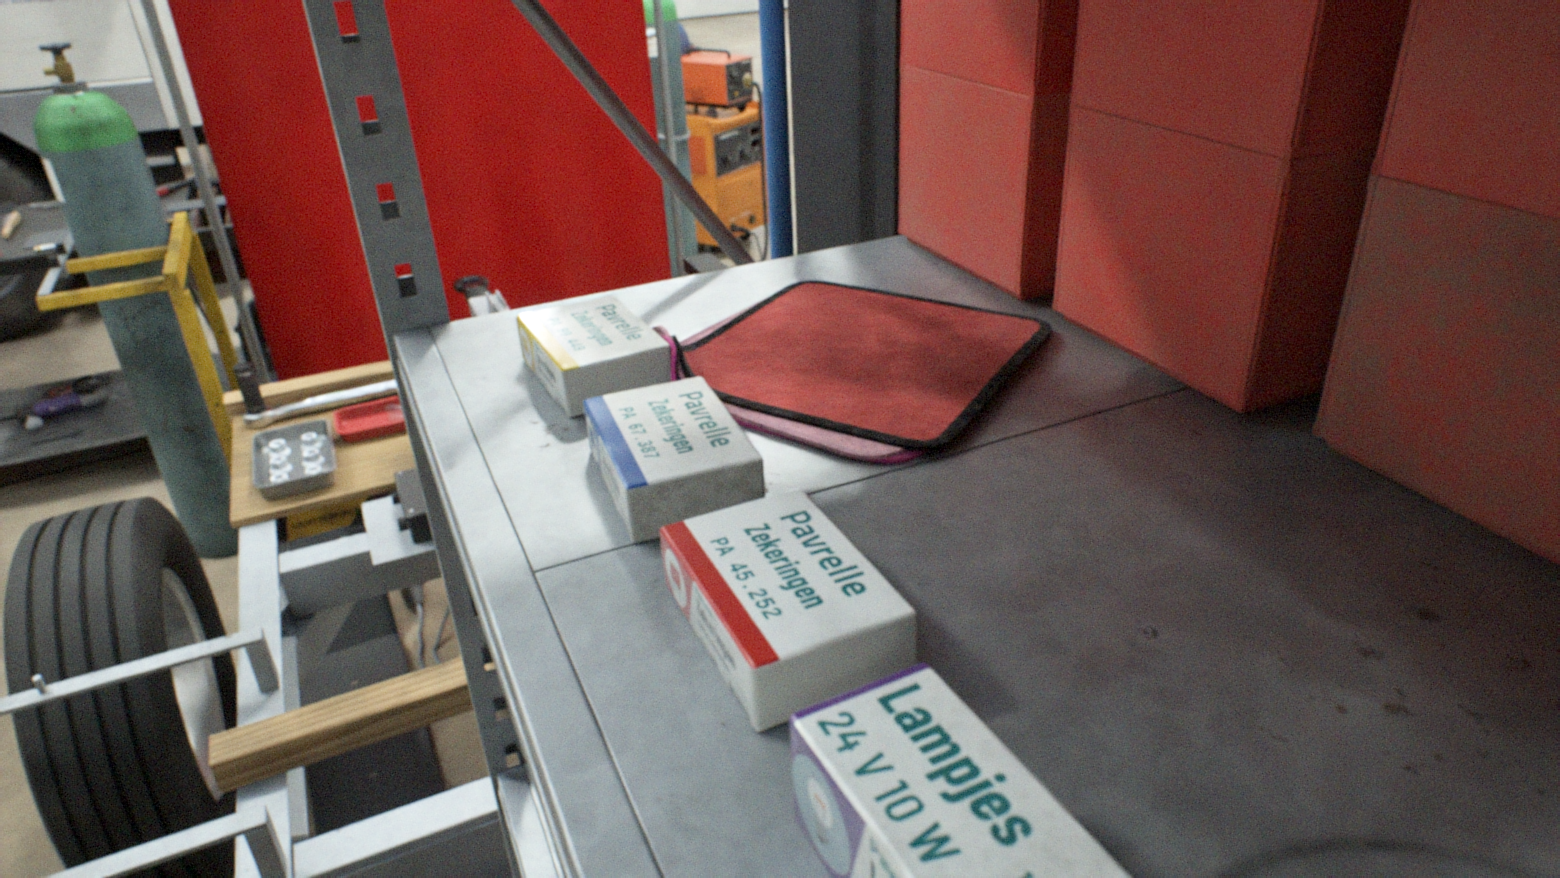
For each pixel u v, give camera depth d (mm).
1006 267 650
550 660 372
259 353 3369
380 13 581
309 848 1268
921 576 406
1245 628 370
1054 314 632
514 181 3486
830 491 464
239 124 3101
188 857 1881
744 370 565
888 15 818
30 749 1727
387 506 1954
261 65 3044
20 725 1728
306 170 3196
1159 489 453
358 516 2137
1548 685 340
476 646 778
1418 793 304
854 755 270
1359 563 401
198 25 2964
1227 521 430
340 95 590
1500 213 378
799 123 1008
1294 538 417
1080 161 570
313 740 1370
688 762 327
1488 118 375
